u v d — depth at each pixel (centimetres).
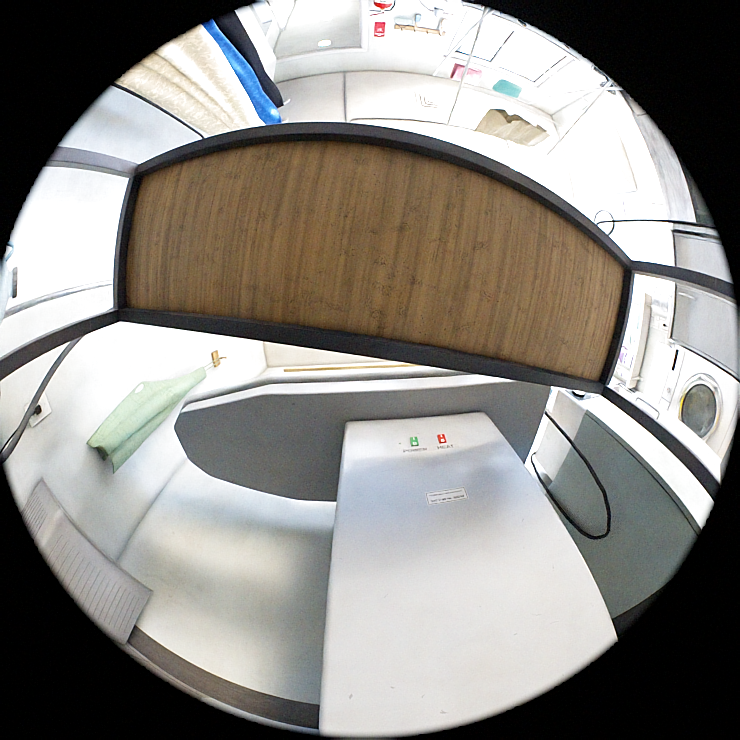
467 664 6.9
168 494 71.3
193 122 44.9
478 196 29.5
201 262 32.9
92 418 42.1
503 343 38.4
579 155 95.6
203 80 21.8
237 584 42.6
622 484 27.9
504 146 142.6
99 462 40.7
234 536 60.8
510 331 37.6
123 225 25.3
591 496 38.3
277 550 58.5
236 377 165.5
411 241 32.8
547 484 71.9
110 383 53.8
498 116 46.7
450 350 37.8
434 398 54.7
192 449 62.0
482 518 27.2
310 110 133.5
